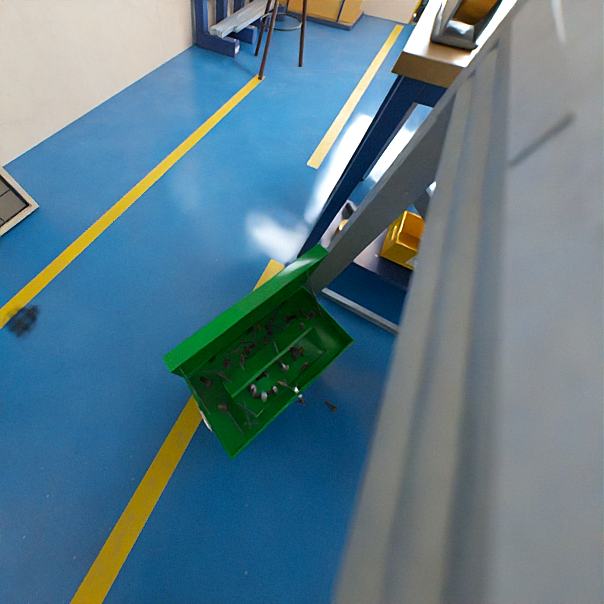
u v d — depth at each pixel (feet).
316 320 2.969
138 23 6.264
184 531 2.573
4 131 4.932
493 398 0.313
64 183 4.992
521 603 0.205
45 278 3.954
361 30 9.092
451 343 0.428
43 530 2.557
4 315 3.648
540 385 0.269
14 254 4.161
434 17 1.945
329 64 7.733
